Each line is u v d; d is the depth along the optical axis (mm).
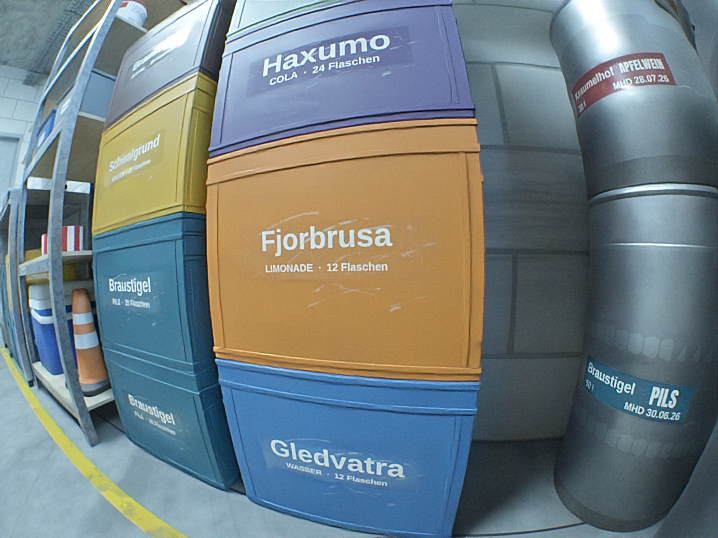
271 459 436
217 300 424
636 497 244
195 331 469
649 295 279
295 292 388
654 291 271
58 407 631
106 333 549
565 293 588
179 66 417
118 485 415
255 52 369
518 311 624
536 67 533
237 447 455
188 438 495
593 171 379
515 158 588
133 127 464
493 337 646
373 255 355
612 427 320
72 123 440
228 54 382
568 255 578
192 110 416
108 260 516
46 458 372
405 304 351
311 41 344
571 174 552
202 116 444
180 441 506
